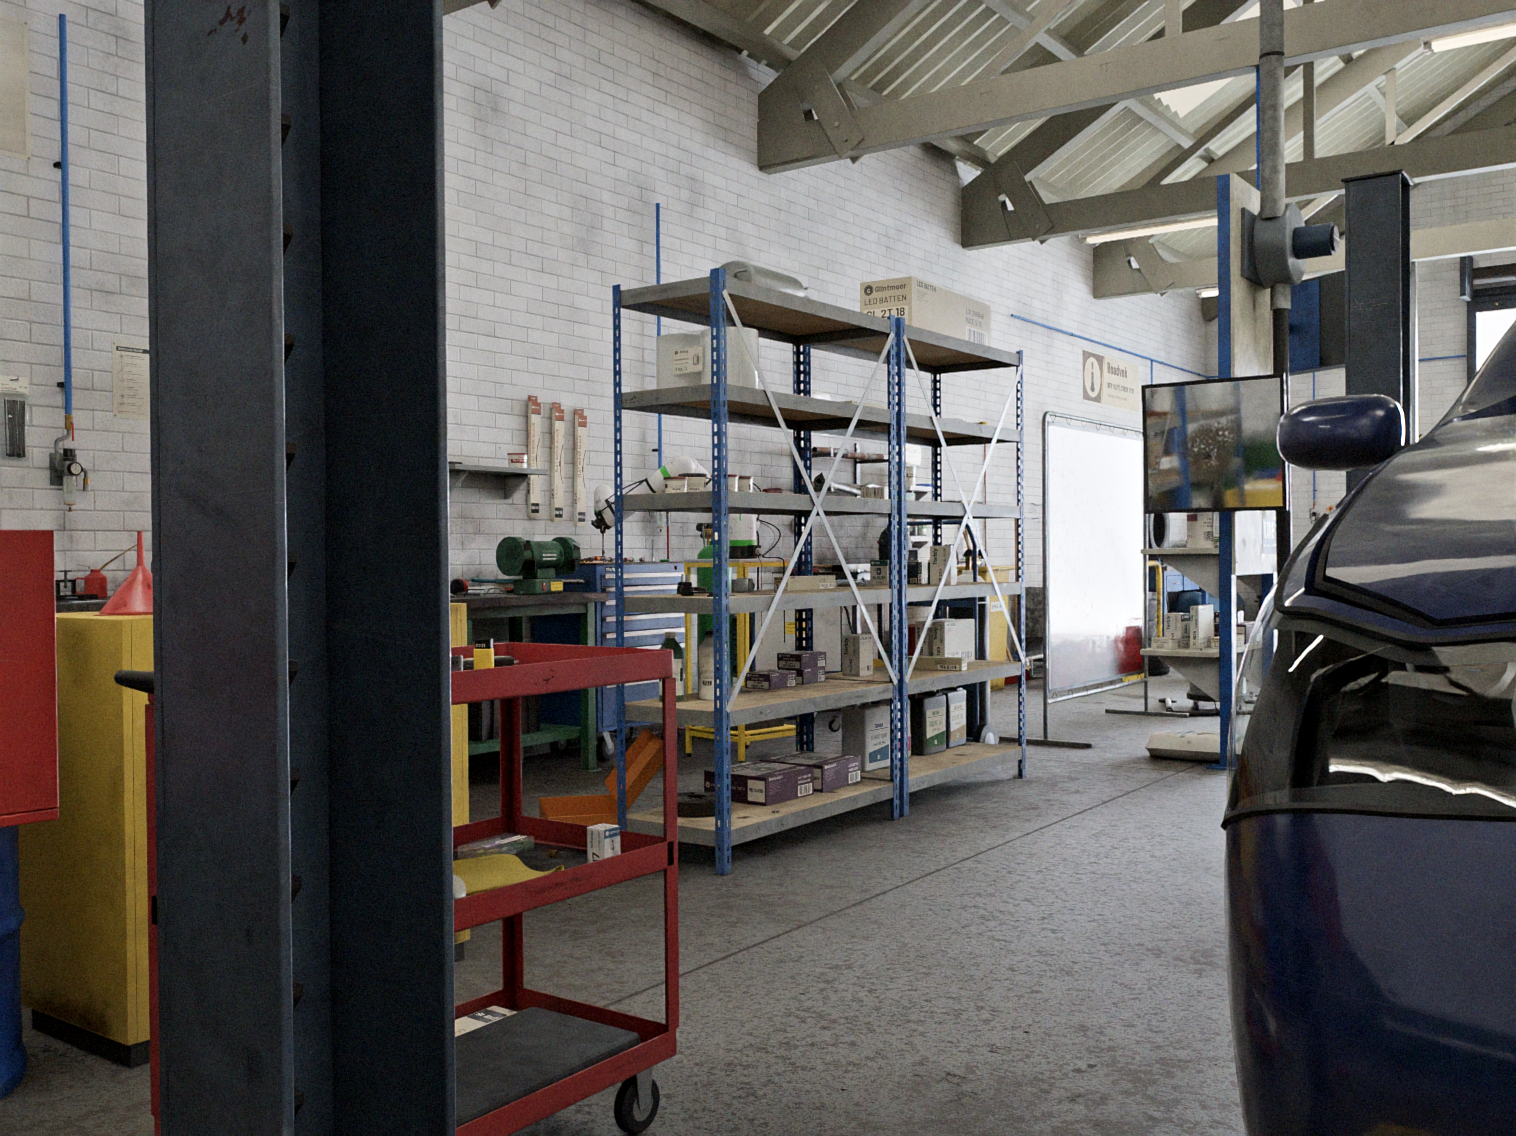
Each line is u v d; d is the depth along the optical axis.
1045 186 11.489
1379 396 2.014
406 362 1.226
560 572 6.385
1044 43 9.343
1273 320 6.391
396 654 1.240
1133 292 12.670
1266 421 5.968
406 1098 1.241
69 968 2.823
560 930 3.675
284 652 1.073
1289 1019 0.944
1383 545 1.092
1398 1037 0.873
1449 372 14.138
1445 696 1.081
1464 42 6.227
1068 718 8.218
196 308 1.125
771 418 5.258
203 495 1.124
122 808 2.691
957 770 5.561
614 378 4.521
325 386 1.295
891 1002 3.063
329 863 1.304
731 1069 2.673
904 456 5.205
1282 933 0.956
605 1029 2.415
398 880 1.243
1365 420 1.987
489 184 6.661
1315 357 6.761
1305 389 14.983
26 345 4.858
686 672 6.789
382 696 1.252
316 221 1.292
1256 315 6.511
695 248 7.978
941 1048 2.776
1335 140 13.405
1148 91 7.084
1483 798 0.874
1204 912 3.798
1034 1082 2.594
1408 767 1.318
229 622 1.104
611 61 7.383
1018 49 7.491
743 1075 2.642
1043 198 11.528
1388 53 11.352
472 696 2.013
